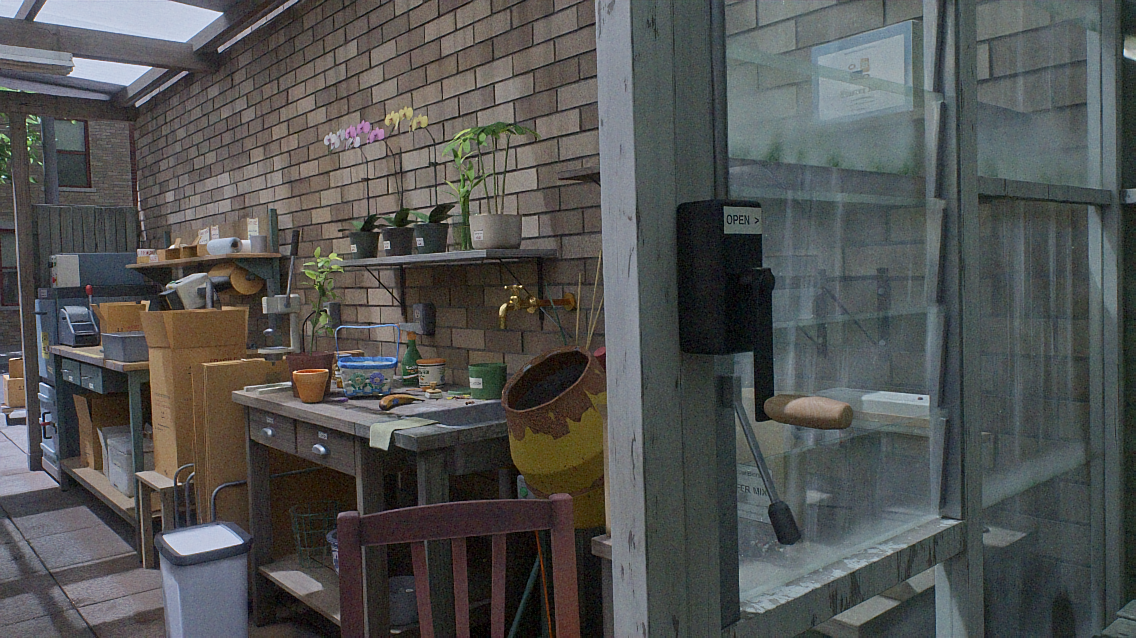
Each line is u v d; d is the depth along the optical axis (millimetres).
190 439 3548
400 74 3316
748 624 806
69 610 3274
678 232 728
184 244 4844
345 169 3709
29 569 3775
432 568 2113
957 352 1083
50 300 5290
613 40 716
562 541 1312
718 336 700
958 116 1074
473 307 3014
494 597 1293
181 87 5414
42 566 3811
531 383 2028
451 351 3128
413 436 2071
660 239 724
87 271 5533
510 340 2844
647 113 712
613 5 714
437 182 3144
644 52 709
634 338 715
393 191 3399
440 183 3132
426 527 1279
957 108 1072
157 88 5809
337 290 3830
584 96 2504
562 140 2590
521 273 2777
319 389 2697
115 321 4736
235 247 4133
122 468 4250
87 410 4841
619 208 721
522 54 2715
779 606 837
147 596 3398
